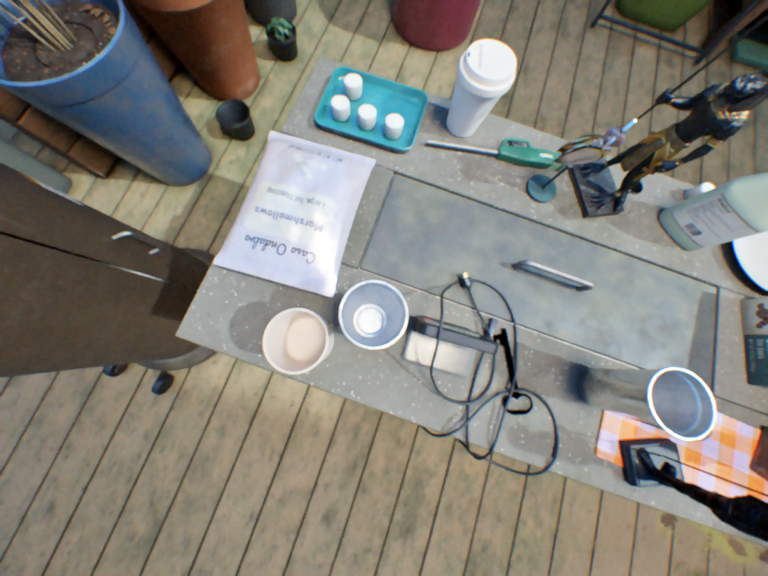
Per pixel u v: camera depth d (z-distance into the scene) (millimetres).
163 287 660
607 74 1381
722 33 1316
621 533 932
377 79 501
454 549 892
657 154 378
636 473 379
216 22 890
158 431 914
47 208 429
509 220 475
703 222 434
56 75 650
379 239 453
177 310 717
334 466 924
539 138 516
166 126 850
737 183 388
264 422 940
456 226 467
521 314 440
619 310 452
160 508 867
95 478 873
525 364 422
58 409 909
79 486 865
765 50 1449
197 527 862
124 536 844
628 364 441
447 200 476
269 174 405
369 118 463
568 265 464
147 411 925
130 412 921
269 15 1252
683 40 1476
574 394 417
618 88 1365
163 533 852
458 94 427
